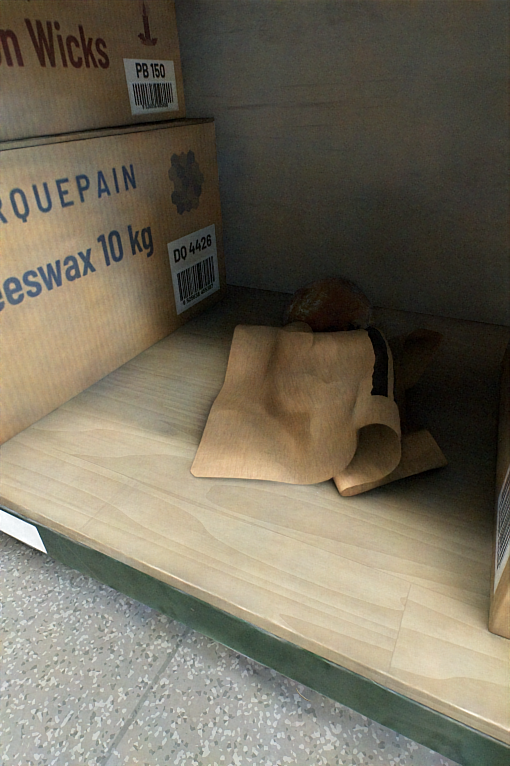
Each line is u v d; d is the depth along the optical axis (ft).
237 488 1.118
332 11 1.611
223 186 2.122
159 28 1.573
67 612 1.321
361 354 1.217
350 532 0.996
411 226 1.841
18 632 1.276
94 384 1.544
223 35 1.807
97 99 1.387
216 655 1.205
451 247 1.813
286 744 1.035
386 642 0.797
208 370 1.593
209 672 1.170
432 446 1.115
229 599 0.875
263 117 1.891
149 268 1.648
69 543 1.072
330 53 1.675
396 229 1.873
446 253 1.832
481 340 1.701
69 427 1.349
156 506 1.079
